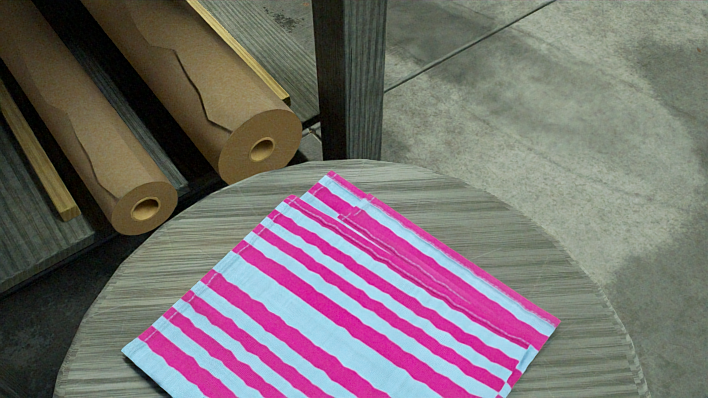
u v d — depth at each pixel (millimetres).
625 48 1368
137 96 1014
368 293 392
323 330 378
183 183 909
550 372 366
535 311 385
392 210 431
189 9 963
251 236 420
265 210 435
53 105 884
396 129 1237
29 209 885
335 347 371
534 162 1184
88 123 856
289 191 445
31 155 914
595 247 1073
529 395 358
